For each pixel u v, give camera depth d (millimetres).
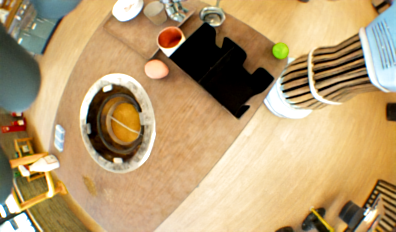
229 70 426
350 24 918
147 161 471
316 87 505
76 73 492
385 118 905
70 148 513
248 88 424
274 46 377
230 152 1161
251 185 1156
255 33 417
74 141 507
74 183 525
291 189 1121
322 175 1081
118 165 482
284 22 1053
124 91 588
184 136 455
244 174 1158
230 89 429
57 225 989
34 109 1451
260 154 1138
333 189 1066
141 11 447
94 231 1407
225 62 406
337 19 951
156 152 466
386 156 905
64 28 1312
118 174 487
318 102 589
